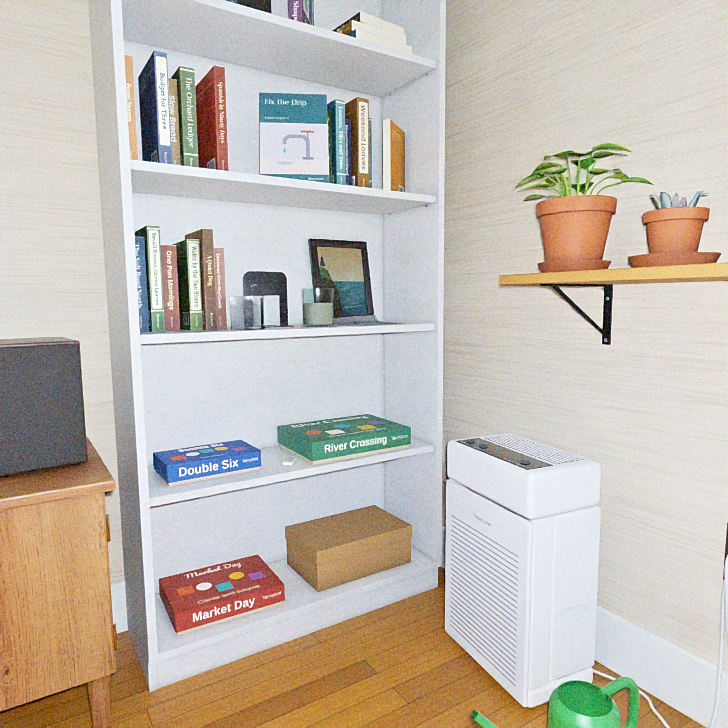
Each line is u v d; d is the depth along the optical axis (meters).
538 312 1.374
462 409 1.633
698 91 1.029
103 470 1.042
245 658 1.309
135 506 1.184
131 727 1.100
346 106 1.464
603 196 1.039
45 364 1.017
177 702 1.167
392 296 1.685
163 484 1.246
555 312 1.332
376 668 1.270
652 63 1.096
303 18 1.346
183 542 1.461
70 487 0.950
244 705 1.157
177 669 1.228
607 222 1.068
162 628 1.281
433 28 1.447
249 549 1.564
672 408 1.111
